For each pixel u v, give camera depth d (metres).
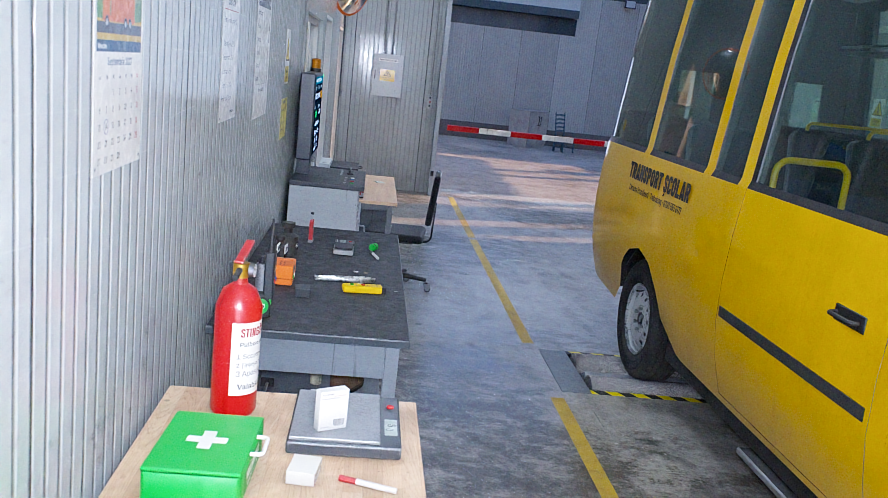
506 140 22.798
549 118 22.759
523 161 17.951
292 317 2.806
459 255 8.167
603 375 5.274
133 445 1.862
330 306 2.976
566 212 11.614
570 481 3.807
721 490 3.894
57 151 1.321
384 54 11.380
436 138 11.620
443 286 6.940
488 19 22.054
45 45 1.239
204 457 1.674
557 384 4.998
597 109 22.806
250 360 2.033
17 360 1.241
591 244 9.494
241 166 3.228
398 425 2.040
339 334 2.688
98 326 1.612
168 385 2.283
